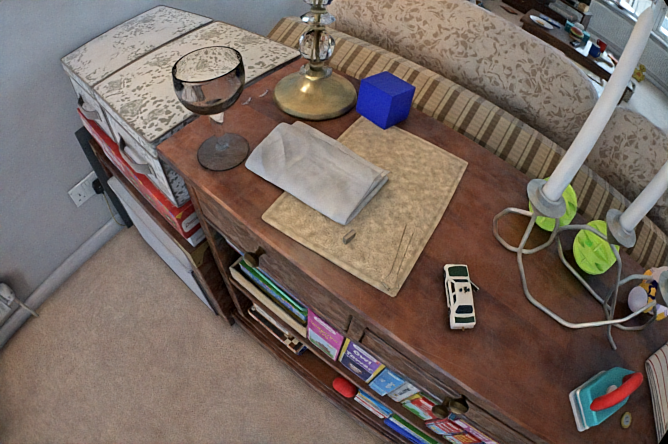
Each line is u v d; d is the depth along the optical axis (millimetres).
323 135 512
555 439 275
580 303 374
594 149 589
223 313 1041
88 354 1025
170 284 1219
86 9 721
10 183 798
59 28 685
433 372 347
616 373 282
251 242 527
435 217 439
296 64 638
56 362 982
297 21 763
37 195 917
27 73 677
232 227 545
